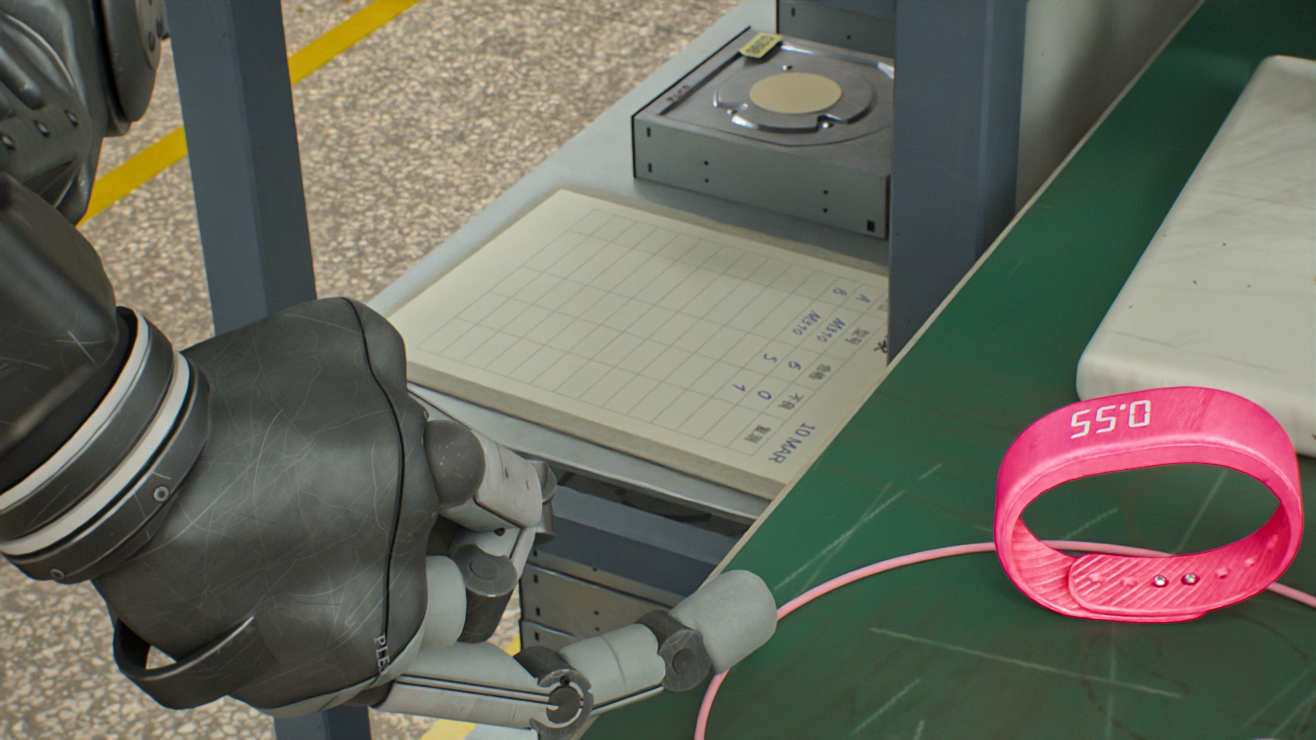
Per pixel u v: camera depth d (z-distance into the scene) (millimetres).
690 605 605
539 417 1198
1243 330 776
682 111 1411
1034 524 726
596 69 2774
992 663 670
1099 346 772
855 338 1251
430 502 516
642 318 1276
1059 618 686
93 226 2487
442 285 1314
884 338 1250
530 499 557
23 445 492
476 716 576
